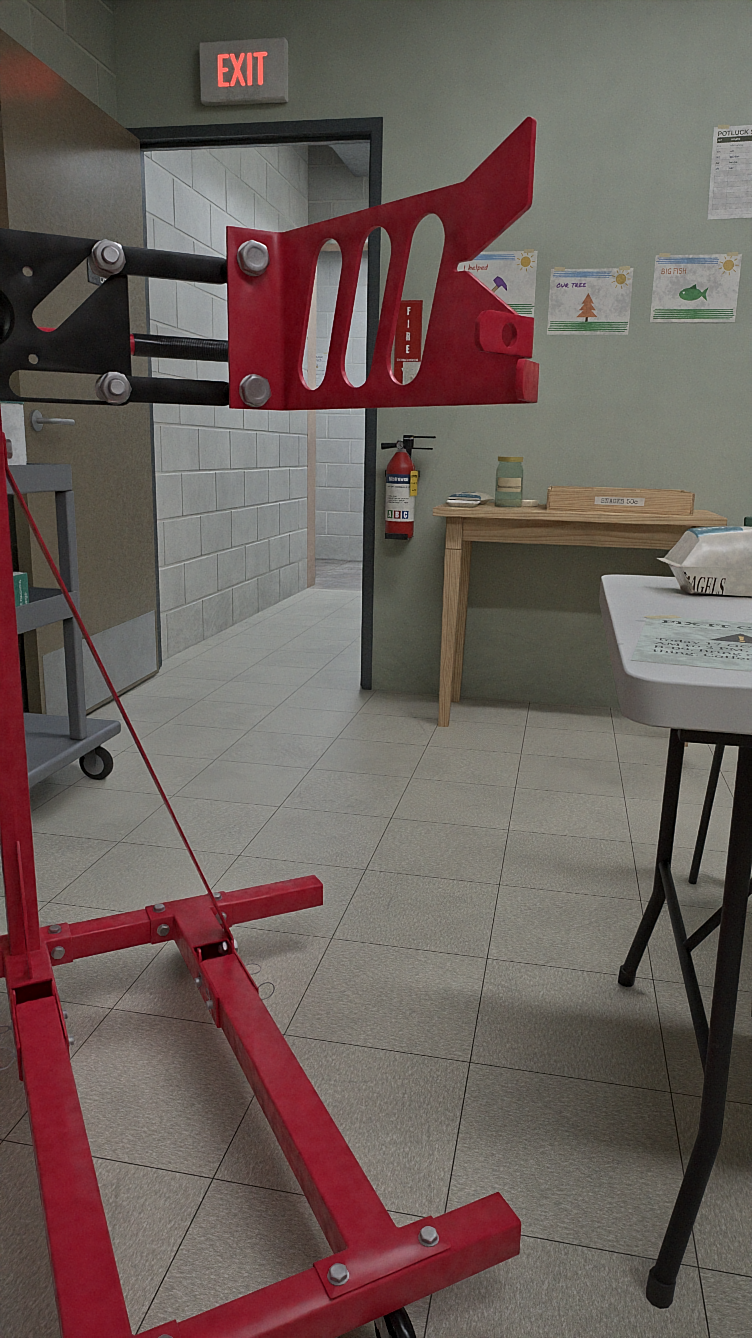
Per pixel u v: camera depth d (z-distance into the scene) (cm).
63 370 121.1
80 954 151.5
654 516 280.1
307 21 310.1
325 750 285.2
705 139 294.8
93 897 189.2
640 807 245.2
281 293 120.6
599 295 311.2
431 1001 156.3
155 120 327.1
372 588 349.5
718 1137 98.7
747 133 292.0
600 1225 111.6
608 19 292.6
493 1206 98.2
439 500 337.6
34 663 280.7
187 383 127.4
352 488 767.4
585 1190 116.9
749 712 80.1
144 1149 121.8
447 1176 118.6
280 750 284.2
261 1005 132.3
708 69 290.3
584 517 284.2
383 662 355.9
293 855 211.0
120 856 208.3
